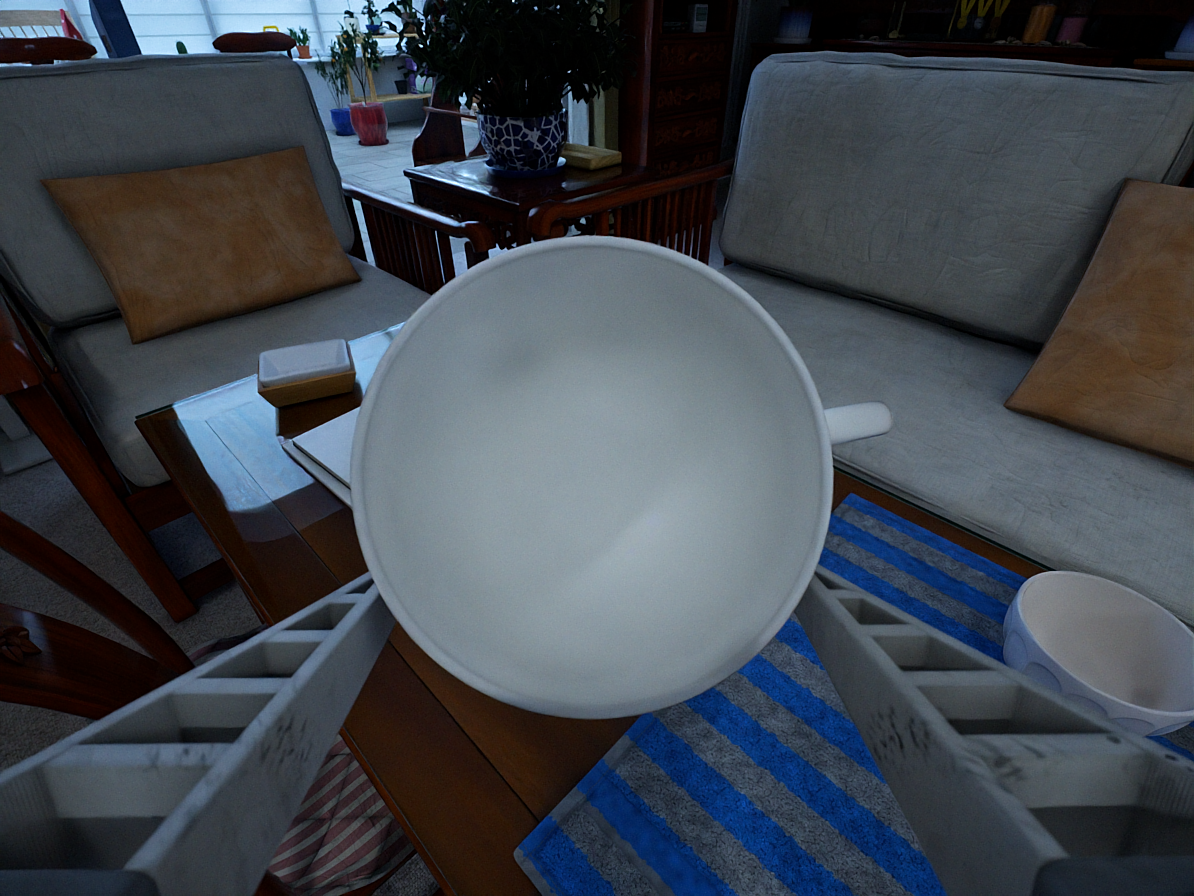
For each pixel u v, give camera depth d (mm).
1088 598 464
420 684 474
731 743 426
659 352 146
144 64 1196
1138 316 899
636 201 1297
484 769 421
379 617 106
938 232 1179
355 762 646
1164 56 2220
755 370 121
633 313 134
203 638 1134
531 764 424
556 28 1275
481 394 147
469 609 123
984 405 1040
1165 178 963
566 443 170
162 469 1017
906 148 1175
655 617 136
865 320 1287
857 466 913
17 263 1144
